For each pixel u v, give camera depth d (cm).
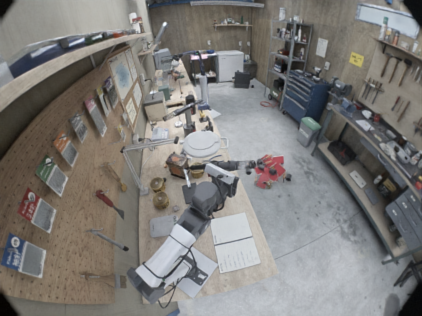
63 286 20.4
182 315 93.0
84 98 48.8
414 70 64.6
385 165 96.3
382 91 110.9
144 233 80.5
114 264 48.1
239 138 247.6
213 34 368.5
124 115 86.3
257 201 169.6
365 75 132.7
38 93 27.1
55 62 13.1
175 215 86.6
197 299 103.5
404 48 62.0
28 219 17.3
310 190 171.4
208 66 434.5
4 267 9.2
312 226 139.9
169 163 100.6
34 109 26.0
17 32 15.0
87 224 39.1
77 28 41.8
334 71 182.1
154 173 112.0
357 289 80.9
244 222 82.3
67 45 18.5
